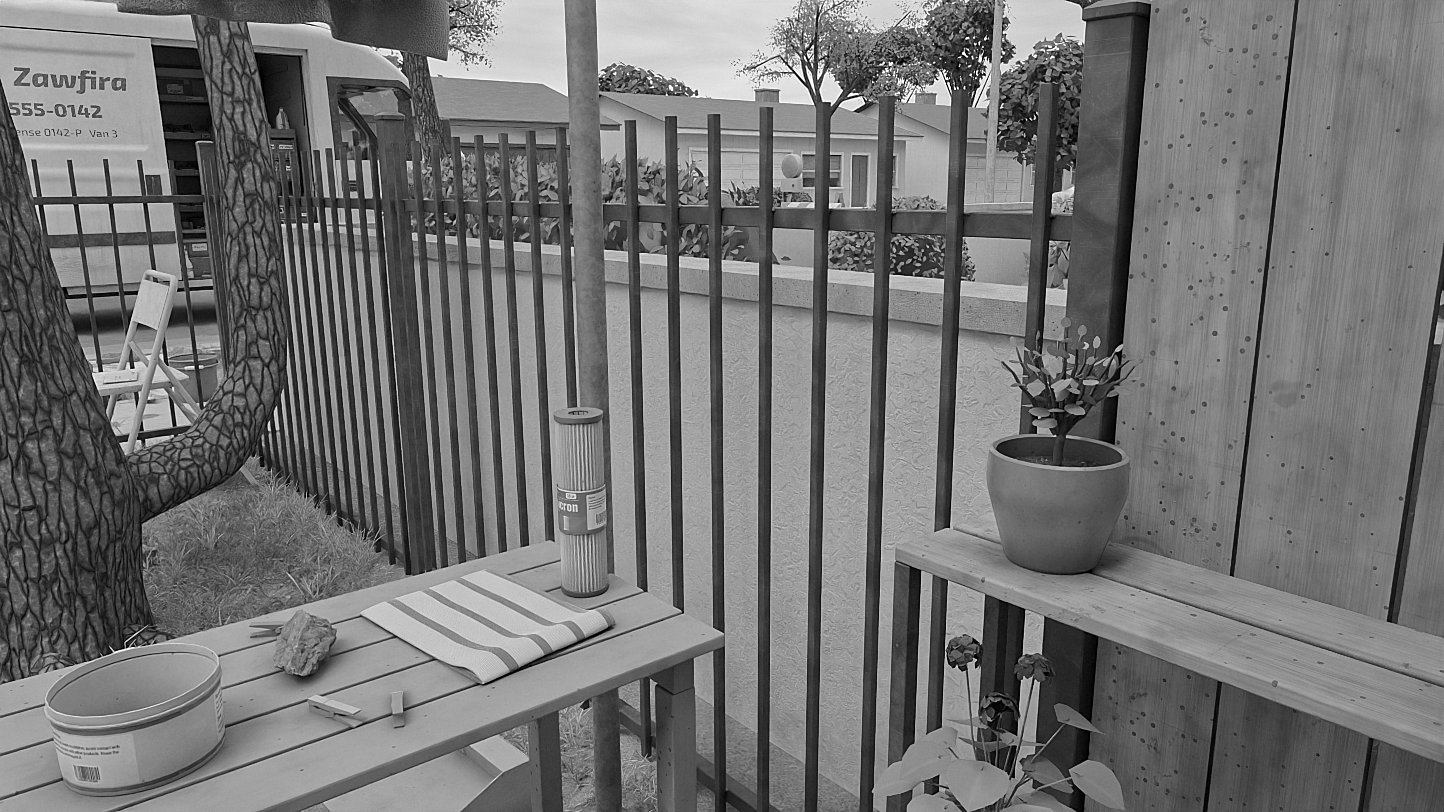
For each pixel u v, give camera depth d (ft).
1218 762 3.529
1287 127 3.050
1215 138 3.238
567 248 6.405
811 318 5.890
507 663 3.643
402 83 29.595
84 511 7.460
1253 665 2.606
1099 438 3.650
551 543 4.964
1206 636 2.773
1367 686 2.494
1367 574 3.062
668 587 7.519
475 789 6.277
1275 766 3.373
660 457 7.348
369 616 4.097
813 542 4.932
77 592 7.549
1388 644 2.718
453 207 7.704
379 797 6.201
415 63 22.988
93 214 25.054
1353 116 2.909
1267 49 3.079
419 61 23.004
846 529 5.919
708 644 3.907
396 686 3.469
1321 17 2.935
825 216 4.579
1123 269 3.554
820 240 4.591
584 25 4.822
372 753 3.140
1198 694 3.560
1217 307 3.311
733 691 7.058
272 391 9.070
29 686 3.575
